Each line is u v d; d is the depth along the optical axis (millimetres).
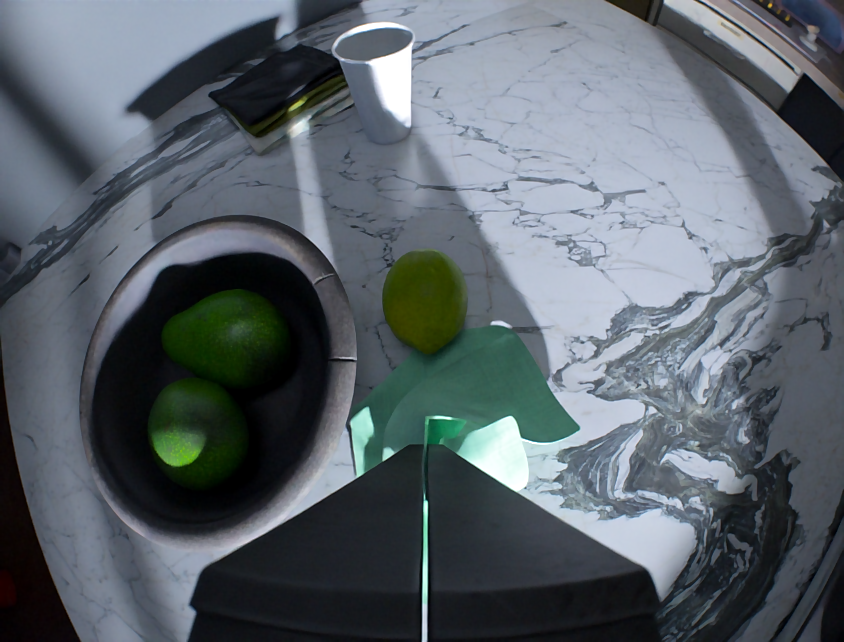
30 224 360
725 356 247
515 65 386
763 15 431
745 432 224
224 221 220
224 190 345
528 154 330
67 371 288
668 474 222
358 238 308
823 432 211
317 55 401
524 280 283
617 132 337
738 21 473
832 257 268
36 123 285
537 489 229
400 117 319
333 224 315
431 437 234
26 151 295
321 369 250
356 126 360
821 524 183
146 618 206
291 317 265
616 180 313
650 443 232
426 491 115
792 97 661
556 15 437
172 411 179
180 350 220
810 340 241
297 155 352
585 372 254
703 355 249
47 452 259
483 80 376
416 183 325
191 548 155
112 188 376
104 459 176
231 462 189
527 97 361
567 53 394
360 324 280
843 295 252
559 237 295
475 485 73
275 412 255
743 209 295
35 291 333
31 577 806
